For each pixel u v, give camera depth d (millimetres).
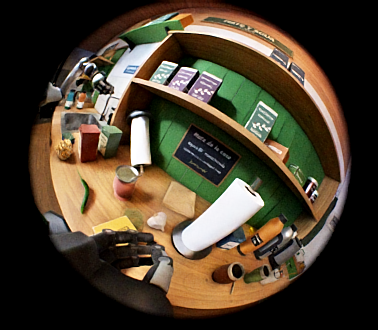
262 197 498
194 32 198
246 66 300
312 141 305
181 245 245
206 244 221
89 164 289
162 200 412
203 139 524
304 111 230
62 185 128
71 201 132
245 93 422
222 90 452
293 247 176
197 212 460
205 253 244
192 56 431
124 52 546
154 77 378
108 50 535
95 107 763
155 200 390
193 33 205
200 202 547
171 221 338
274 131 418
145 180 458
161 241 241
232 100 452
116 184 252
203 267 198
